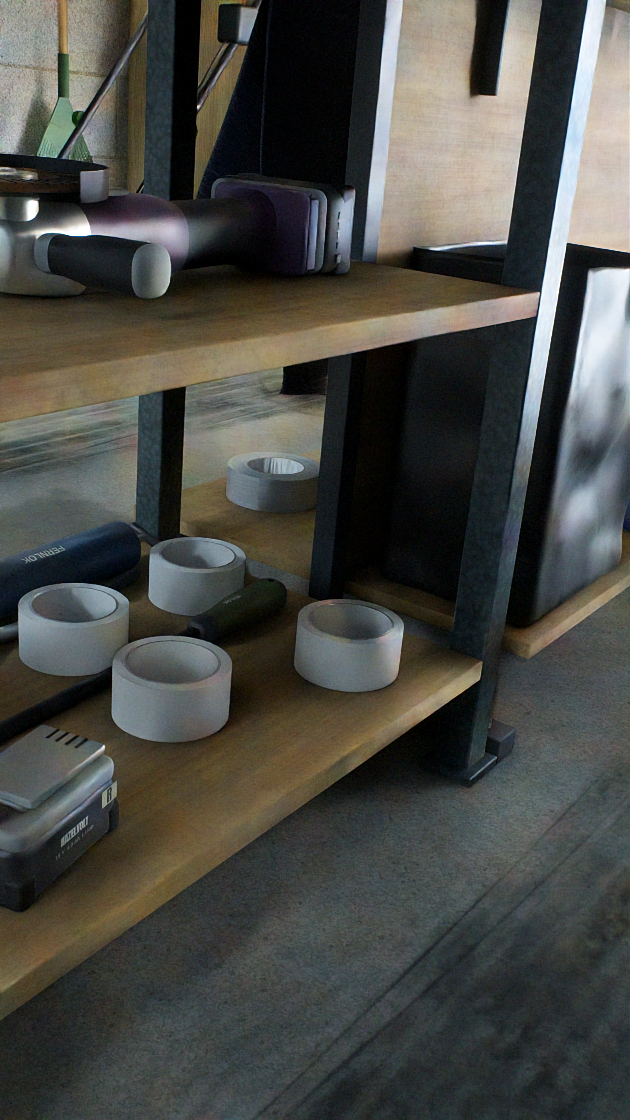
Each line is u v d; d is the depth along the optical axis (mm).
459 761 1158
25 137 3126
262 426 2393
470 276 1142
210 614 1093
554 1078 807
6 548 1643
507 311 935
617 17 1470
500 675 1393
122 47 3317
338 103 1250
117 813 801
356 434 1226
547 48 921
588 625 1558
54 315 686
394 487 1266
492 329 1019
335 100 1245
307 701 1003
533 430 1049
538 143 946
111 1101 757
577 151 957
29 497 1856
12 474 1959
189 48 1160
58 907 723
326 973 885
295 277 932
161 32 1148
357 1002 859
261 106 1207
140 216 776
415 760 1191
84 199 675
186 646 983
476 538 1078
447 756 1166
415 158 1178
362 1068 801
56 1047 796
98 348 608
